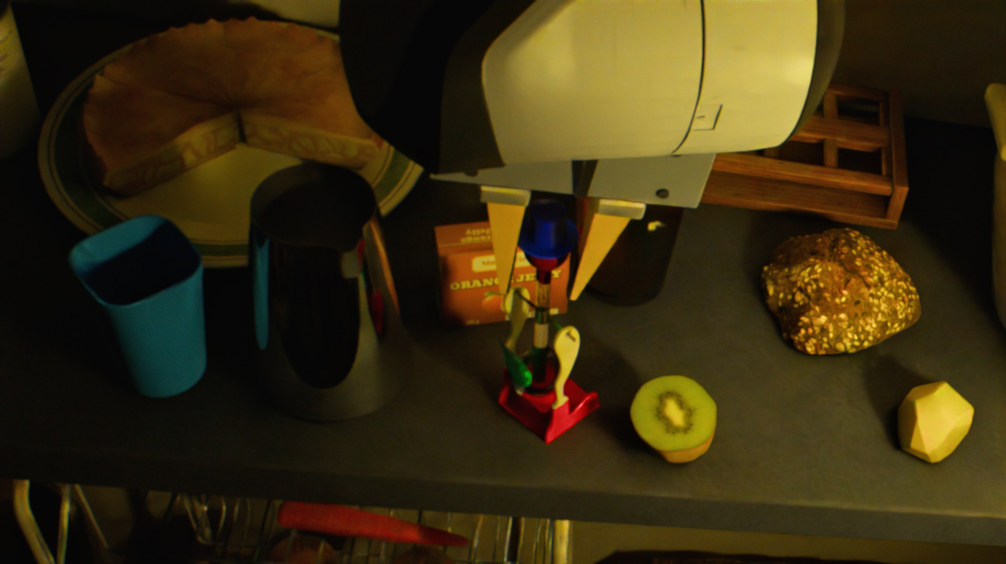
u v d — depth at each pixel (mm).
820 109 1127
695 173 666
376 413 812
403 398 824
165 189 872
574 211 971
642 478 834
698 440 820
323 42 957
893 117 1071
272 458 771
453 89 414
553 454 828
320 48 956
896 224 1045
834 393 923
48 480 756
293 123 898
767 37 472
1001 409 954
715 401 890
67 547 1283
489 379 852
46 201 846
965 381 963
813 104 502
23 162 862
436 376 842
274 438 780
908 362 960
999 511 893
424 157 443
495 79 419
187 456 756
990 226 1084
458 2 378
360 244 722
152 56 904
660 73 456
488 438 822
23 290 797
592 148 471
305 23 1015
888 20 1079
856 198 1048
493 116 434
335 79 937
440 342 861
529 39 400
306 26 1017
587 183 652
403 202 932
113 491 1434
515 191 656
